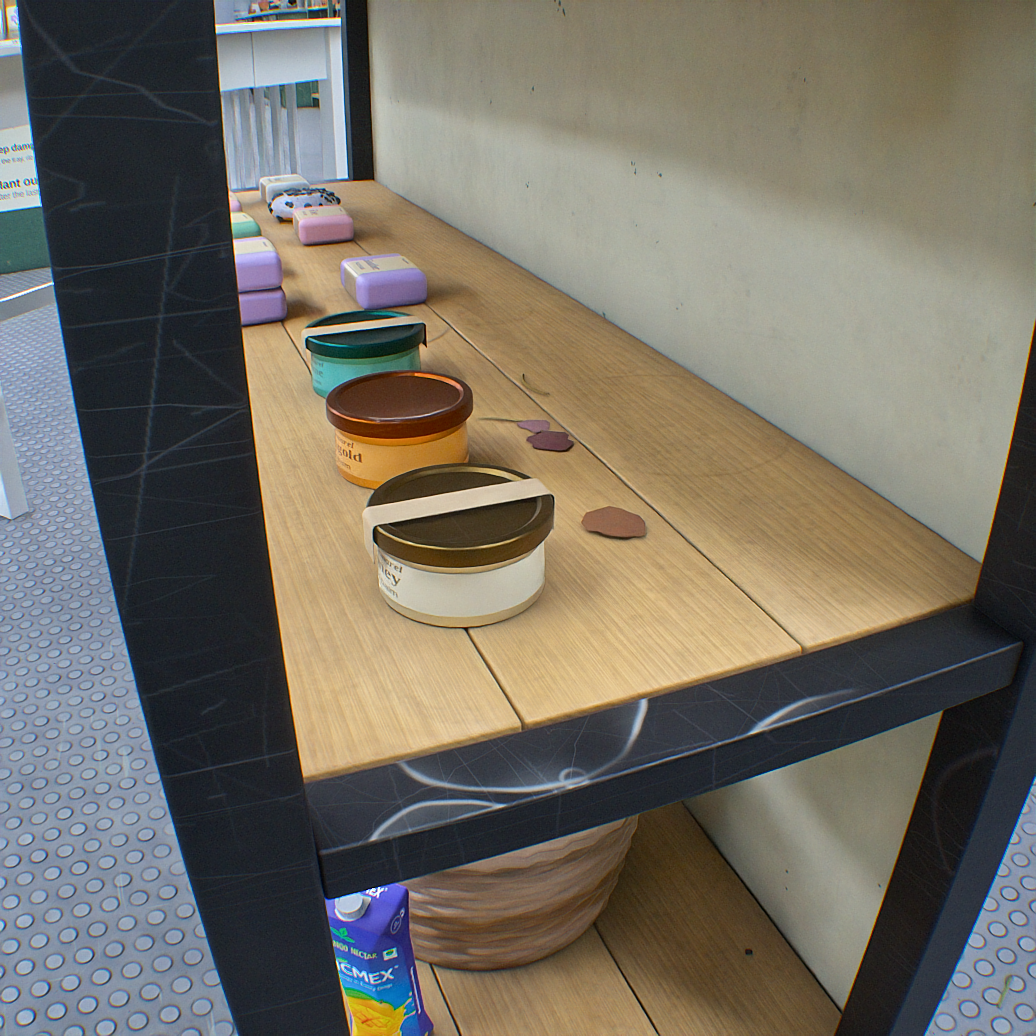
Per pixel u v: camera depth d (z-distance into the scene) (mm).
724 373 646
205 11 184
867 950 530
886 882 557
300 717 357
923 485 483
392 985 541
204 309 211
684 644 396
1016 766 428
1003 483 392
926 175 439
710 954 666
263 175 2252
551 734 349
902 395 487
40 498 1665
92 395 210
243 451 229
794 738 357
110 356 208
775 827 674
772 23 522
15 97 1412
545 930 640
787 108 527
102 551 1500
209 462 227
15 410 2044
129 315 206
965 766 437
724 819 746
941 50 411
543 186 867
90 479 219
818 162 513
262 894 292
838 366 532
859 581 436
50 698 1172
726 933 683
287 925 301
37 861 933
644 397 637
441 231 1094
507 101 909
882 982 519
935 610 417
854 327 513
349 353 611
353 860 304
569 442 570
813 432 565
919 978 496
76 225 193
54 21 174
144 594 235
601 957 668
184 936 861
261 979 309
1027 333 401
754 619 411
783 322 573
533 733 350
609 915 702
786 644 395
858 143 479
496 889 592
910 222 457
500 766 334
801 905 654
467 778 329
